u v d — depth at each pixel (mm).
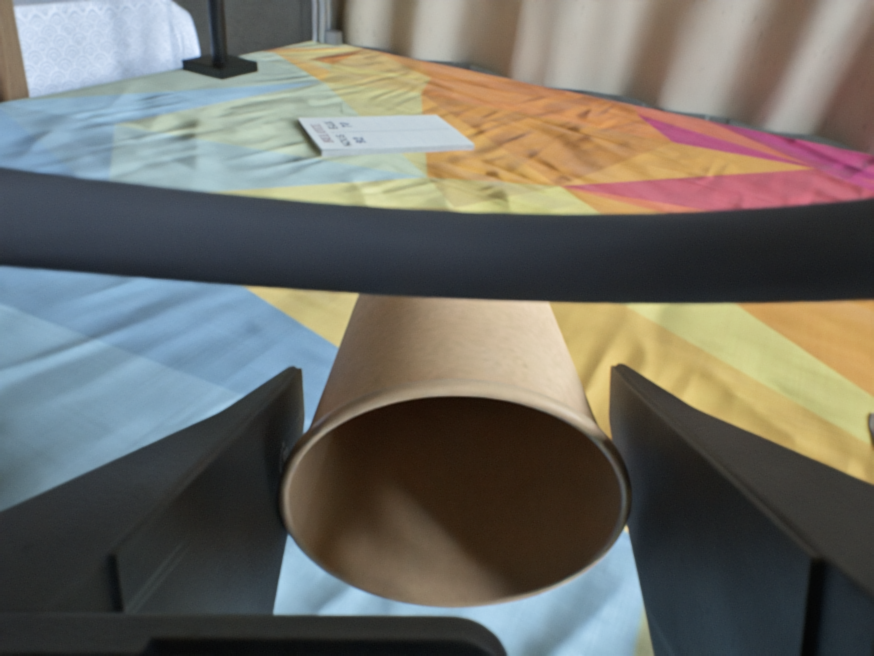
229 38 1870
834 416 314
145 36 854
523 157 593
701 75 764
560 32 801
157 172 489
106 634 54
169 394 285
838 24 685
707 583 88
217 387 291
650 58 790
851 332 382
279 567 118
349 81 767
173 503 79
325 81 757
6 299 334
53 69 764
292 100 680
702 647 90
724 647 83
